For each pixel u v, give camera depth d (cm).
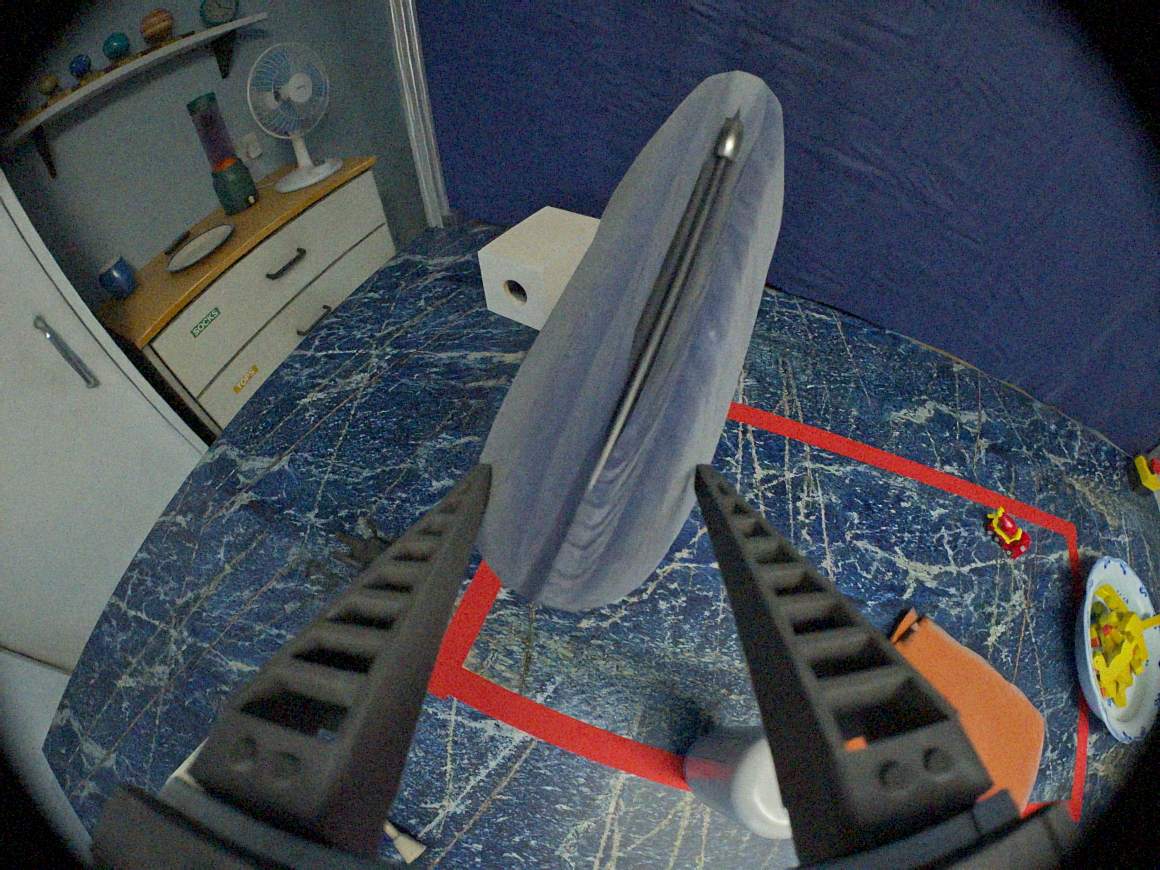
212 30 54.7
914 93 37.3
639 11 44.8
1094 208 30.0
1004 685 30.0
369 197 105.6
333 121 120.8
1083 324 43.0
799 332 66.3
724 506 9.8
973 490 47.5
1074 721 24.9
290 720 5.2
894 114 41.2
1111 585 31.9
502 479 11.4
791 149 53.6
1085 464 48.6
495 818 29.4
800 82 44.6
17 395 29.8
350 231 104.5
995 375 60.8
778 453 52.3
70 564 41.5
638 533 10.7
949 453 51.5
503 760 32.9
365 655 6.1
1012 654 33.1
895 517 46.2
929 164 43.7
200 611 39.1
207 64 67.4
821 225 60.3
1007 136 33.1
